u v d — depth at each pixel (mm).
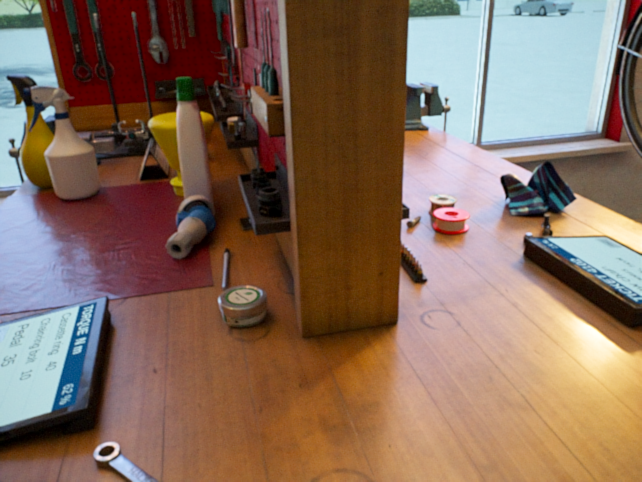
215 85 1841
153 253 994
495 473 513
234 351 708
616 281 788
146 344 729
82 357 656
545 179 1094
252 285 799
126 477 516
